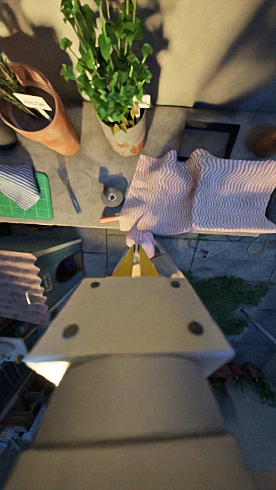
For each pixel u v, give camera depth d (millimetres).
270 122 363
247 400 1904
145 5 191
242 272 1520
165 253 710
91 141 385
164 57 251
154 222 455
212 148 385
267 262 1463
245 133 373
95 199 449
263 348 2070
